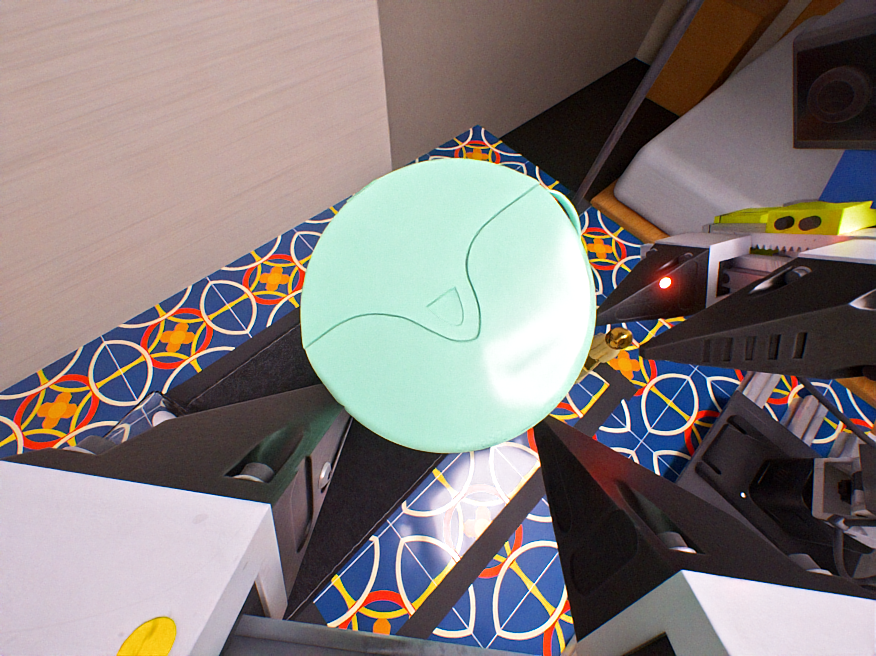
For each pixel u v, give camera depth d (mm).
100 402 470
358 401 82
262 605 52
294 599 384
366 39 514
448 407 79
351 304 84
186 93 410
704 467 435
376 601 391
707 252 154
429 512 434
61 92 340
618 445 486
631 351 554
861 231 115
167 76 387
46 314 478
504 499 446
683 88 2085
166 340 515
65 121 356
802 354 101
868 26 96
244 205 572
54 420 456
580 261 77
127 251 493
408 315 81
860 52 100
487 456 468
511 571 411
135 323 524
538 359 77
